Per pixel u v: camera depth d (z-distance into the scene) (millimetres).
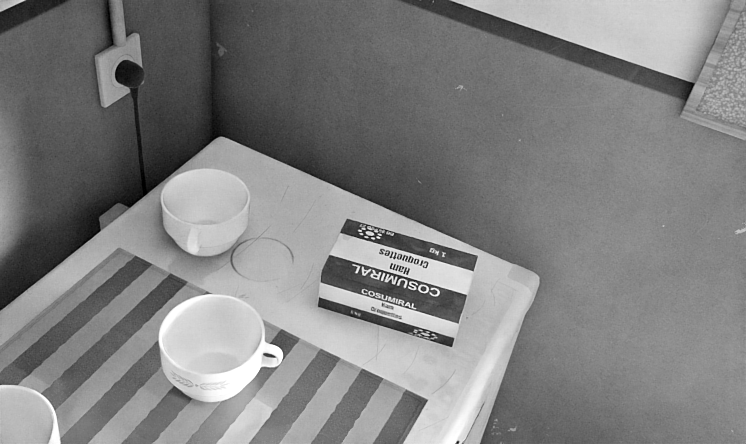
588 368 1390
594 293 1294
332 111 1342
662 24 1014
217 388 930
